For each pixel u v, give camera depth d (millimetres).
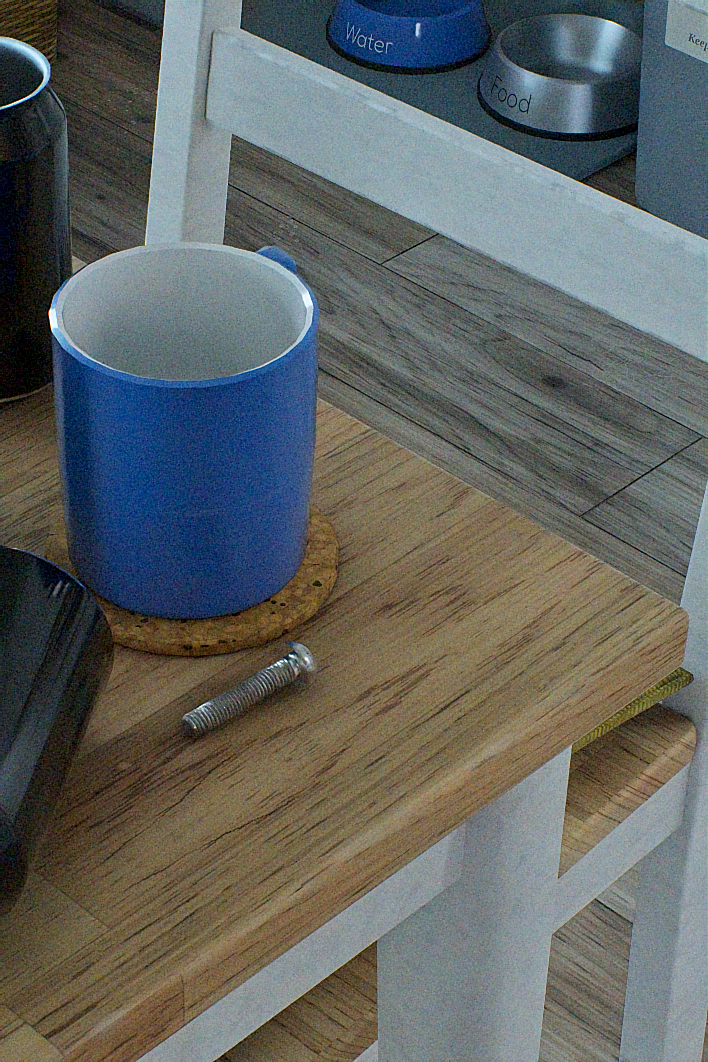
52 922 739
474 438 2207
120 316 844
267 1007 832
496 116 2629
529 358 2304
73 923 739
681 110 2413
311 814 776
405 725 808
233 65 1321
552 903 936
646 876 1334
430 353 2306
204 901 747
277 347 844
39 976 722
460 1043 938
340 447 922
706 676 1239
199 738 801
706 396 2266
